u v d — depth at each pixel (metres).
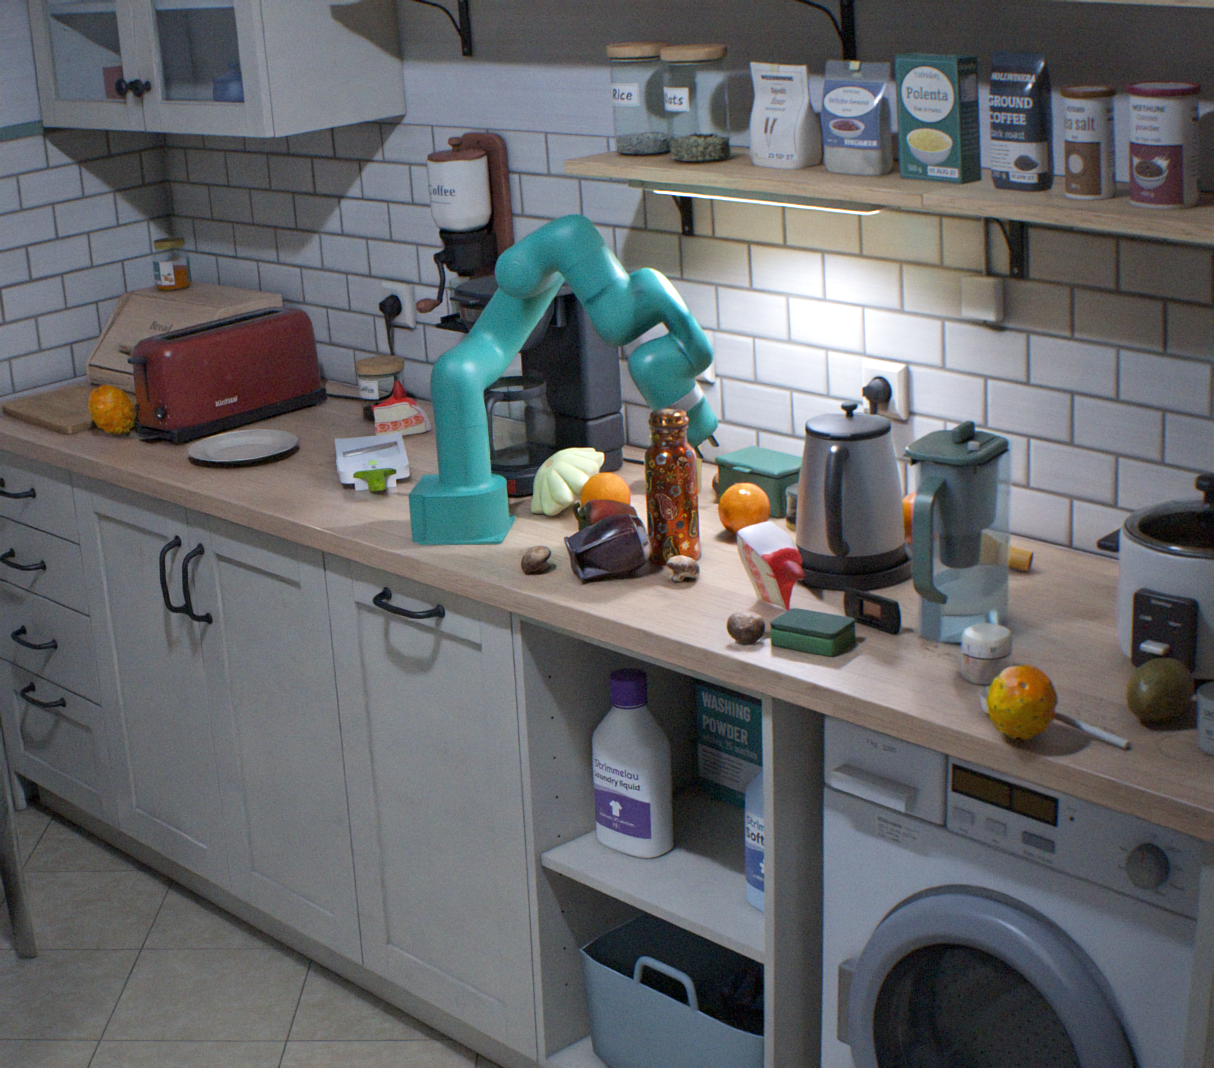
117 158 4.496
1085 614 2.649
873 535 2.809
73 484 4.025
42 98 4.281
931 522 2.516
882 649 2.617
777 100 2.960
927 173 2.756
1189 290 2.603
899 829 2.598
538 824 3.136
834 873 2.718
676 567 2.915
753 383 3.324
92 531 4.014
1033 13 2.679
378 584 3.287
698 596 2.871
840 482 2.735
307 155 4.132
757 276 3.247
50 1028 3.756
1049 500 2.896
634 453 3.560
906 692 2.480
